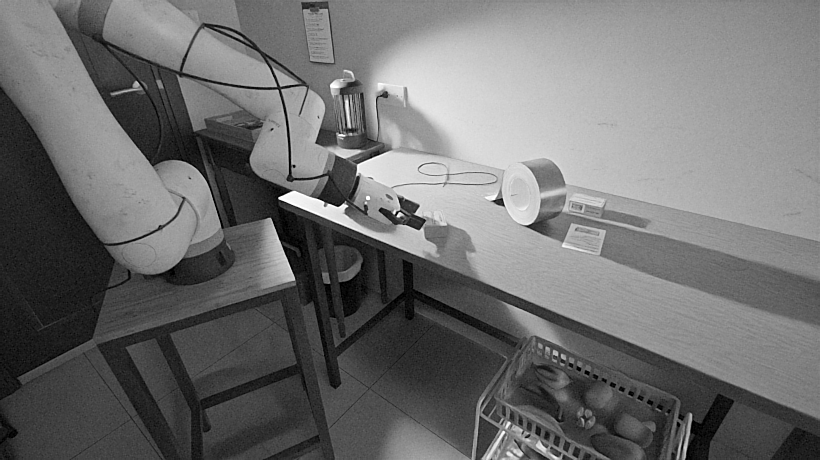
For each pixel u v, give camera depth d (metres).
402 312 1.848
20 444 1.326
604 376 1.350
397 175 1.221
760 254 0.806
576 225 0.924
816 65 0.750
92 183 0.578
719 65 0.835
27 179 1.369
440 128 1.343
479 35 1.126
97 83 1.441
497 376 1.034
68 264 1.533
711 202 0.947
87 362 1.629
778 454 0.588
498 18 1.074
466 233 0.906
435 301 1.654
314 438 1.180
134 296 0.844
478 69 1.171
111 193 0.591
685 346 0.599
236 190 2.006
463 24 1.142
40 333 1.523
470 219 0.964
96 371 1.587
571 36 0.984
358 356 1.623
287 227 2.212
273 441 1.315
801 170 0.824
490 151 1.260
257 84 0.746
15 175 1.342
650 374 1.239
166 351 1.147
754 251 0.816
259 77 0.747
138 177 0.616
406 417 1.379
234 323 1.810
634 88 0.947
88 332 1.657
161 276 0.905
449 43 1.193
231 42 1.777
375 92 1.455
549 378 1.028
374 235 0.908
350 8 1.366
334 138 1.575
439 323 1.778
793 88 0.781
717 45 0.824
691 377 0.572
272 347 1.677
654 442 0.912
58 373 1.583
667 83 0.903
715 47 0.827
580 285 0.733
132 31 0.648
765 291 0.706
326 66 1.555
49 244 1.469
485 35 1.116
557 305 0.686
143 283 0.883
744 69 0.814
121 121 1.536
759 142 0.847
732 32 0.802
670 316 0.656
